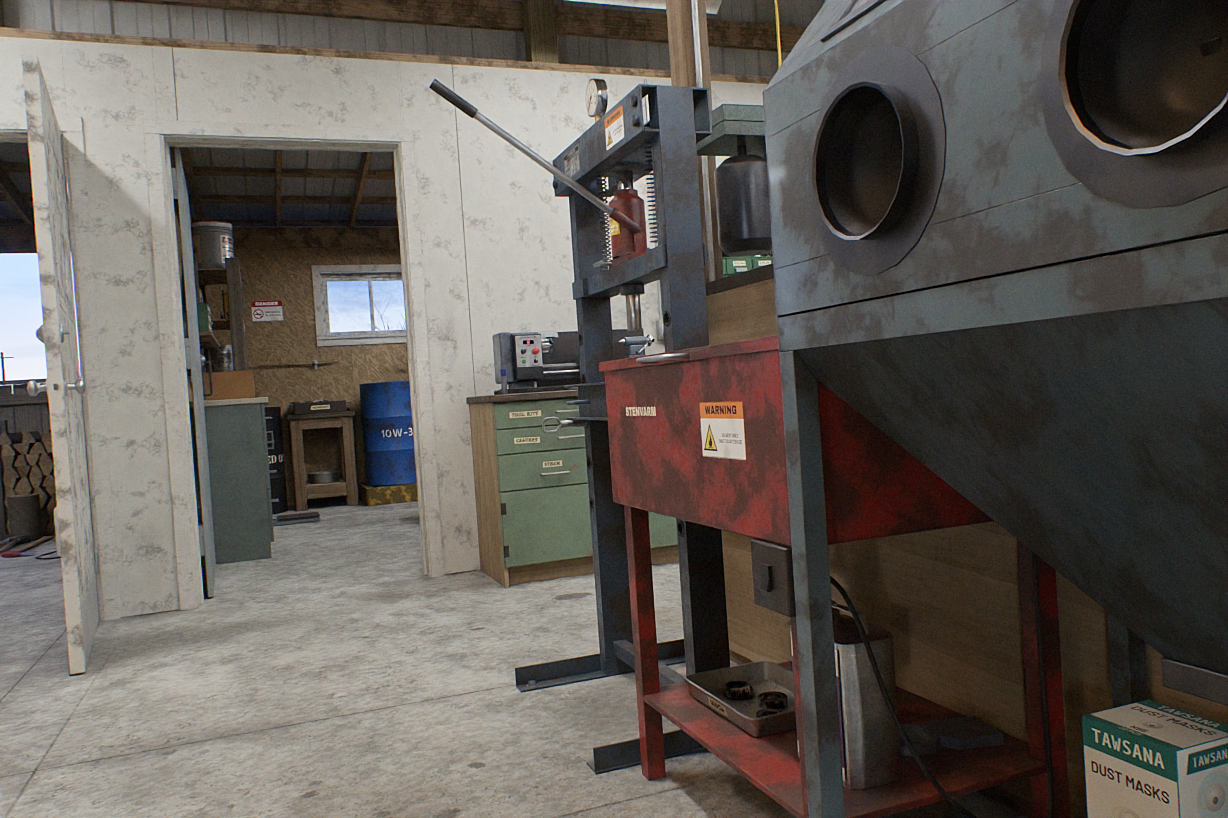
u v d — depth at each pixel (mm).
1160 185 690
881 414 1125
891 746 1456
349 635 3378
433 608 3729
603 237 2687
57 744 2424
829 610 1206
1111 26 742
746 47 5170
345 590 4219
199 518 4286
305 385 8199
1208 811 1147
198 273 6701
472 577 4326
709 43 5074
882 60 978
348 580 4460
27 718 2659
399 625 3480
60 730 2538
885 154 1068
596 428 2676
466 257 4482
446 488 4441
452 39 4611
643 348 4436
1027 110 803
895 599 1981
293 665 3028
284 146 4268
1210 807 1148
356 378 8354
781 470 1318
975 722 1625
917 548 1902
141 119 3987
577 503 4127
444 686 2697
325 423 7818
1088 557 981
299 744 2306
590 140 2377
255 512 5287
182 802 2004
